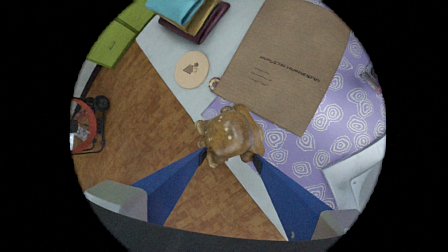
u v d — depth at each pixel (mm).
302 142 262
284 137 272
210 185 1176
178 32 341
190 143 1250
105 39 1283
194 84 333
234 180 1114
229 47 315
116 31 1310
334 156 243
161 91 1377
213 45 328
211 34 331
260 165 110
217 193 1154
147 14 1400
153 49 390
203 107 329
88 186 1828
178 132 1293
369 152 211
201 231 1187
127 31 1407
